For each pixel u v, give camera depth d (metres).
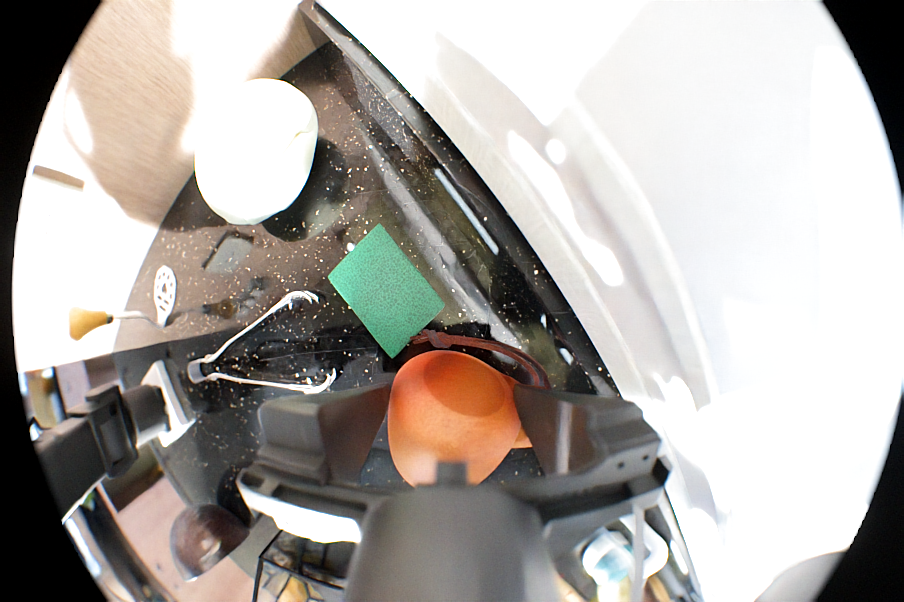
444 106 0.123
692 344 0.064
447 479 0.059
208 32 0.089
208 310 0.198
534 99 0.064
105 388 0.085
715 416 0.065
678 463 0.133
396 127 0.178
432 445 0.131
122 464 0.072
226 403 0.201
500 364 0.231
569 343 0.165
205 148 0.108
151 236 0.179
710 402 0.065
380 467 0.221
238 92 0.111
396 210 0.220
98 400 0.070
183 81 0.104
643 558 0.050
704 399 0.068
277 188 0.156
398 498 0.057
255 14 0.114
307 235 0.212
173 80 0.093
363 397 0.119
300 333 0.212
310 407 0.083
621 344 0.125
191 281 0.194
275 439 0.081
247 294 0.205
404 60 0.117
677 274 0.059
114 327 0.162
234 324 0.203
